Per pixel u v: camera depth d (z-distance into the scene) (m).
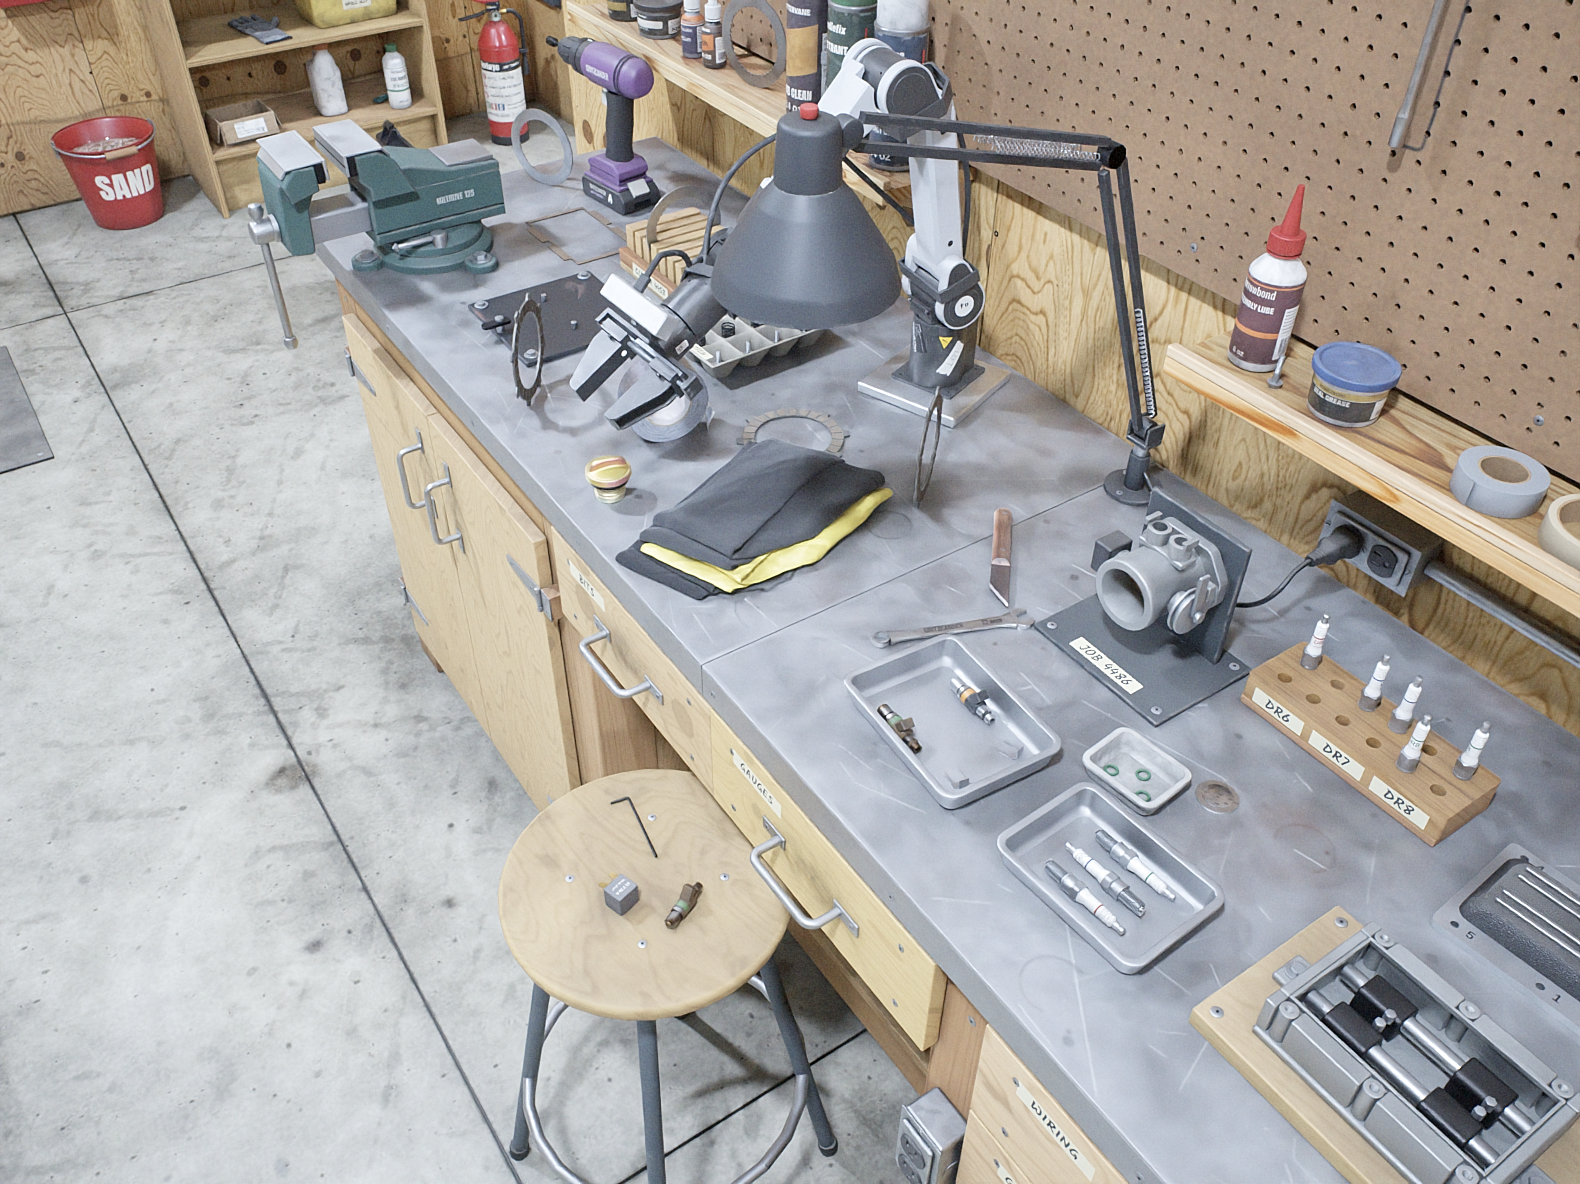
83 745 2.417
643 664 1.440
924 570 1.409
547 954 1.366
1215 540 1.227
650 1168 1.521
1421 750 1.164
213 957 2.076
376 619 2.687
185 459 3.114
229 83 4.257
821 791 1.172
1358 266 1.223
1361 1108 0.904
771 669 1.291
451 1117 1.877
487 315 1.810
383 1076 1.925
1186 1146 0.926
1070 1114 0.987
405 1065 1.938
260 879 2.191
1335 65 1.170
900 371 1.686
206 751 2.408
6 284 3.771
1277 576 1.406
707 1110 1.888
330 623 2.677
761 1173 1.604
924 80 1.363
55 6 3.875
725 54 1.902
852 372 1.717
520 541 1.671
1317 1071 0.929
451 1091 1.908
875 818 1.149
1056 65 1.447
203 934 2.108
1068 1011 1.006
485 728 2.276
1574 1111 0.885
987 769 1.188
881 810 1.156
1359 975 0.975
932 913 1.074
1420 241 1.162
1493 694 1.272
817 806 1.179
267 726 2.457
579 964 1.358
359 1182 1.805
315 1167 1.821
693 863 1.459
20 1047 1.956
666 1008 1.325
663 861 1.461
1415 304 1.189
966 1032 1.136
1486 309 1.134
